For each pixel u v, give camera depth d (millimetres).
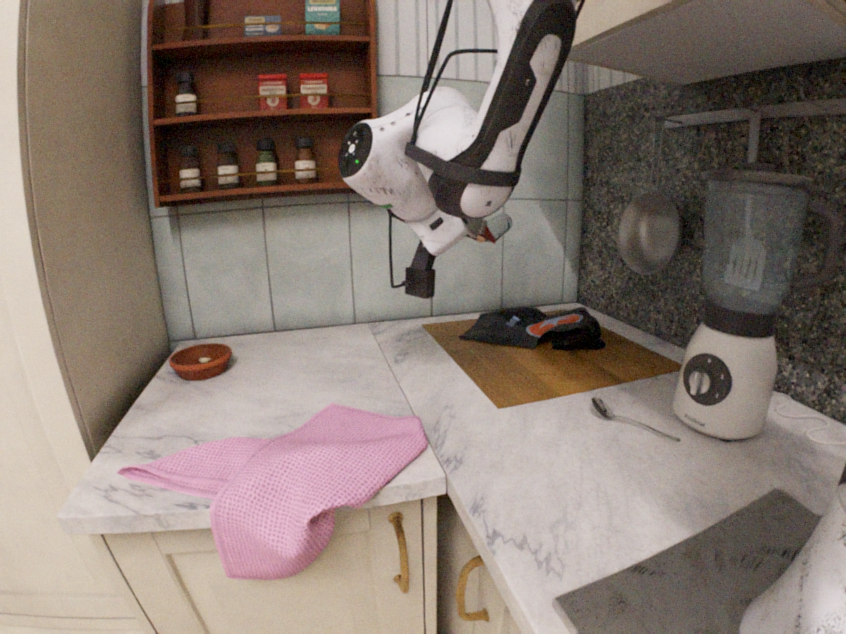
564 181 1082
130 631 600
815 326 522
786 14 334
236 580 482
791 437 466
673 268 826
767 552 287
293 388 689
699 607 253
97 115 564
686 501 387
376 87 814
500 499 422
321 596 526
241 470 447
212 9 736
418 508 521
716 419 477
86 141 535
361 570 537
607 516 383
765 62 496
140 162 768
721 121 640
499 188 427
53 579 524
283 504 415
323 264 974
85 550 531
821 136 467
